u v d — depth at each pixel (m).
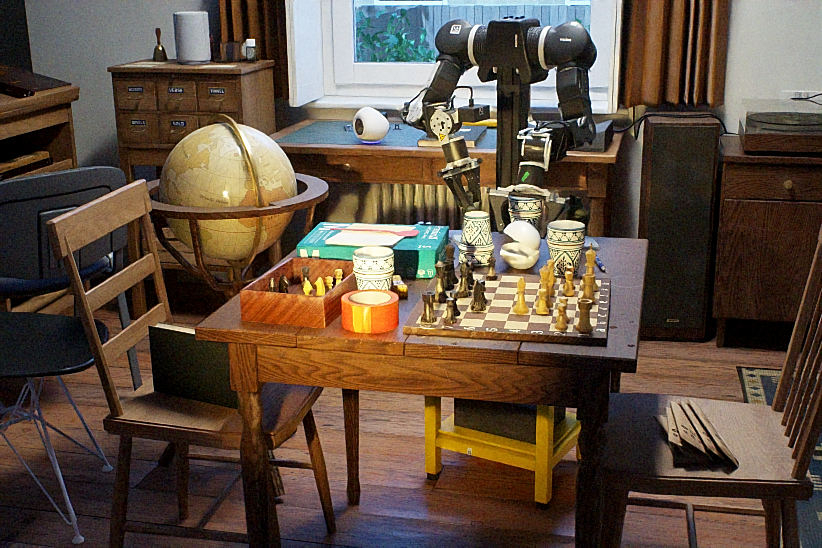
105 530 2.699
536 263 2.328
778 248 3.698
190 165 2.637
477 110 2.369
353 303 1.915
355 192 4.463
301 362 1.981
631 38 3.906
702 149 3.717
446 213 4.395
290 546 2.614
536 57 2.561
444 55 2.666
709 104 3.953
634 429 2.185
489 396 1.910
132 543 2.637
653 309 3.906
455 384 1.920
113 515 2.327
